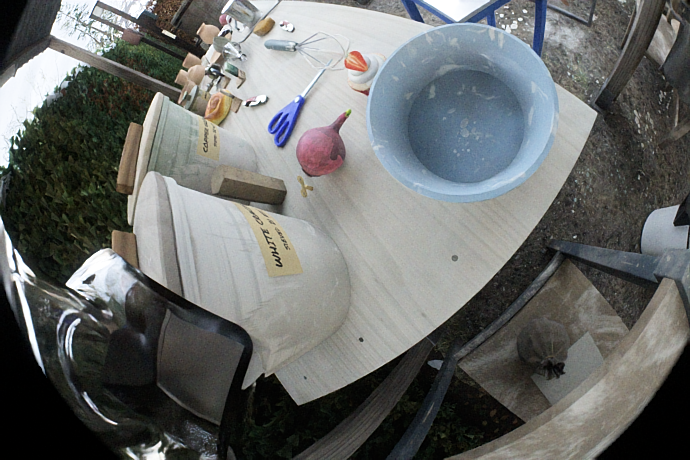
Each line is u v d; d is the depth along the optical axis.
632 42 0.251
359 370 0.263
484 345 0.575
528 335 0.446
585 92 0.680
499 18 0.970
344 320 0.296
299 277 0.220
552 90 0.148
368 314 0.281
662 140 0.348
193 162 0.334
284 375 0.327
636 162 0.486
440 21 1.171
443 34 0.225
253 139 0.509
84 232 0.315
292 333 0.186
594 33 0.630
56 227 0.230
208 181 0.364
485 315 0.763
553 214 0.713
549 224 0.714
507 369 0.495
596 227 0.582
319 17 0.496
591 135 0.653
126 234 0.179
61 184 0.291
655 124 0.401
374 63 0.298
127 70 0.776
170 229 0.122
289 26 0.545
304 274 0.229
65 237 0.249
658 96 0.370
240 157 0.439
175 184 0.169
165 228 0.119
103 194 0.464
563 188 0.706
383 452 0.344
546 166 0.207
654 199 0.389
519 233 0.211
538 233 0.733
